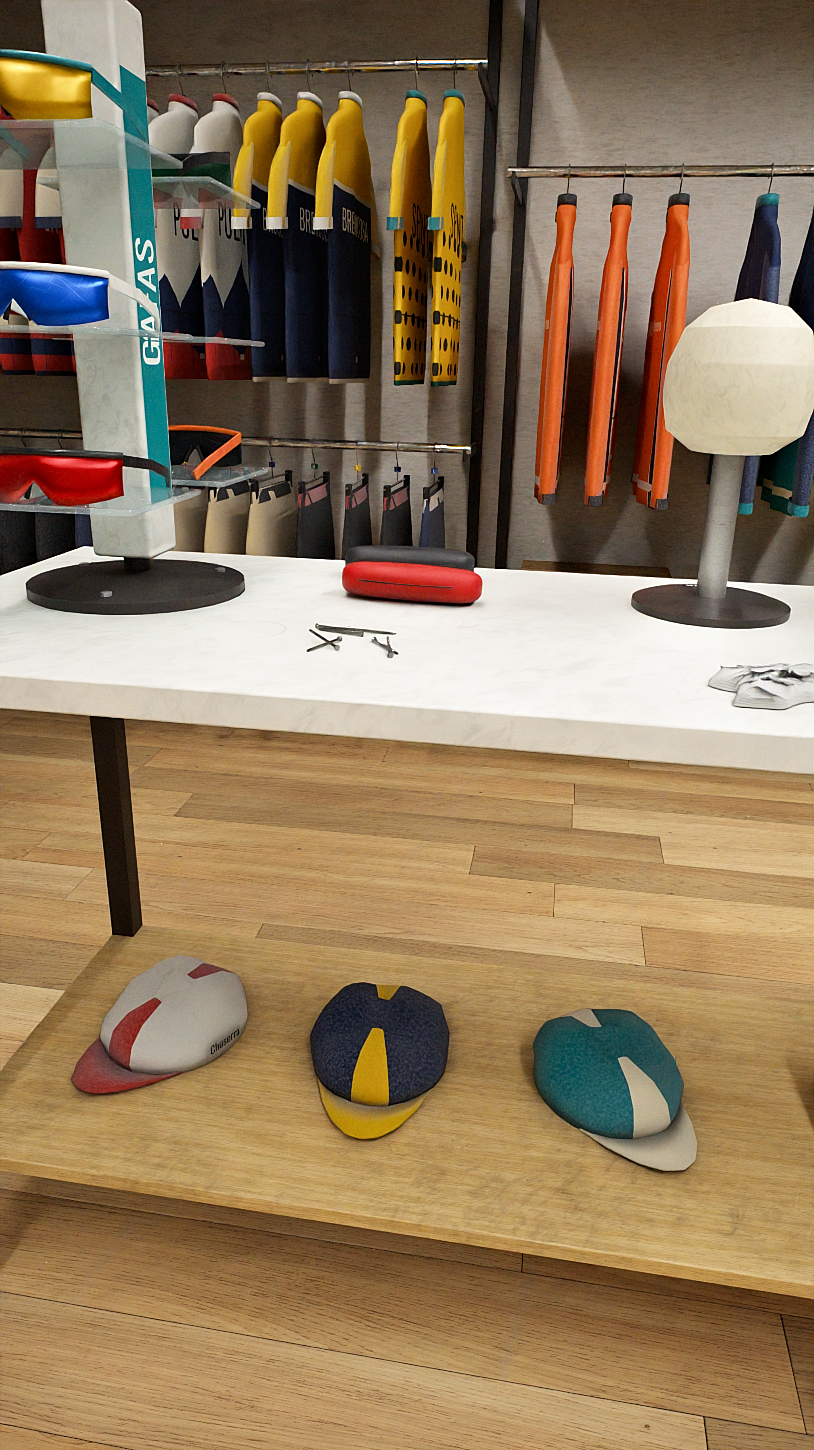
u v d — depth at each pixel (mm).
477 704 734
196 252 2413
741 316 894
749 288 2169
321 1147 1089
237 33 2528
